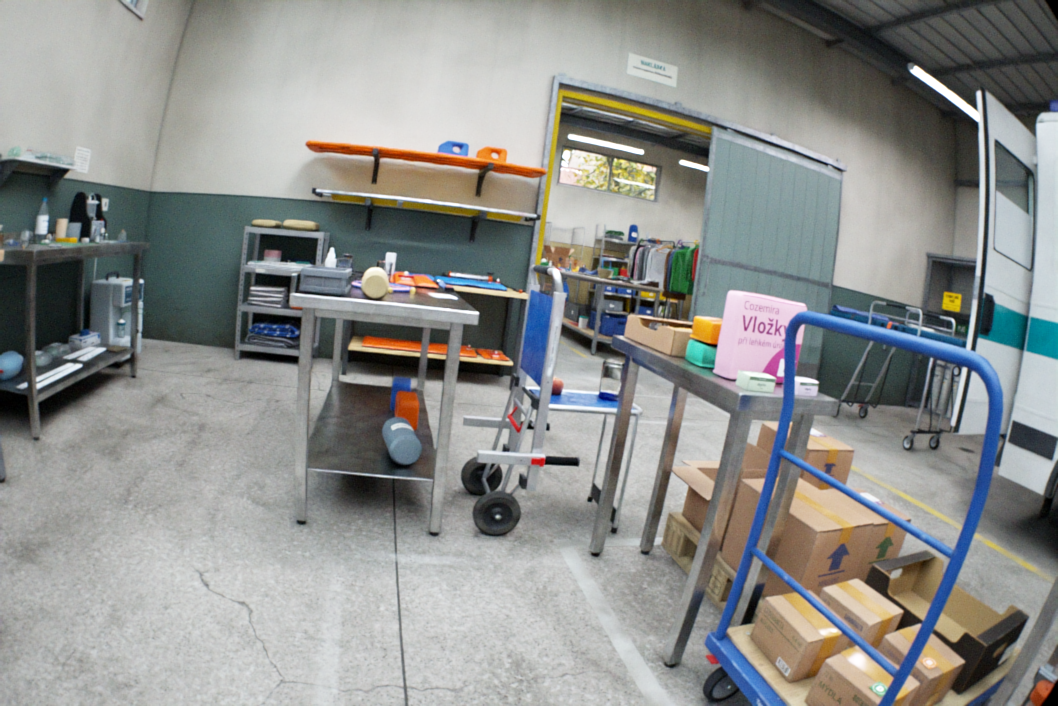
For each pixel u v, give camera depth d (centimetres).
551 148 464.1
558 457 203.4
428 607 154.7
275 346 416.0
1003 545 202.3
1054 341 196.3
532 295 226.1
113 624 106.8
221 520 177.8
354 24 412.1
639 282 678.8
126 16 270.5
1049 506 195.0
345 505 211.2
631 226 1224.1
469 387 432.6
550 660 136.8
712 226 497.7
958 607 112.8
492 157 428.6
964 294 562.4
